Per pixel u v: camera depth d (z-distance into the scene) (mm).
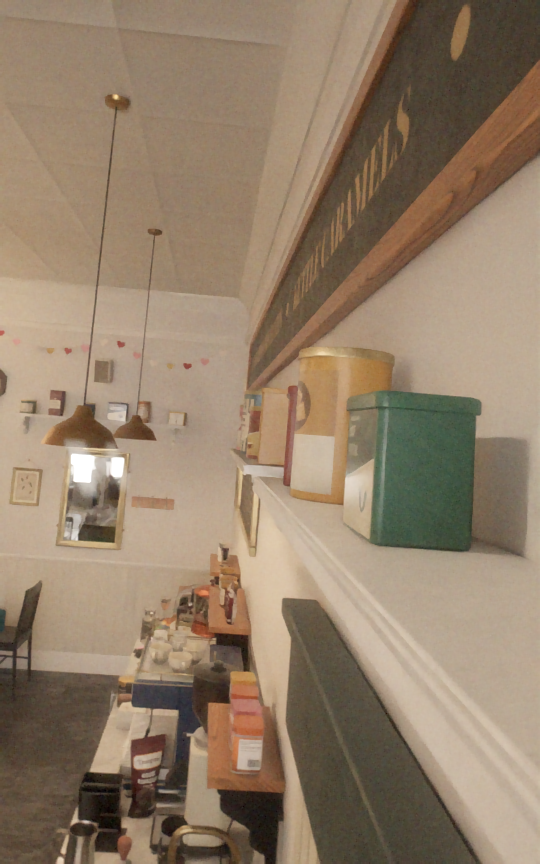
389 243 920
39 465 6068
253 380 4334
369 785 629
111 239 4581
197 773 2157
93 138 2935
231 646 2931
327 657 987
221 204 3670
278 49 2150
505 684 235
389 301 1028
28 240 4776
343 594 405
